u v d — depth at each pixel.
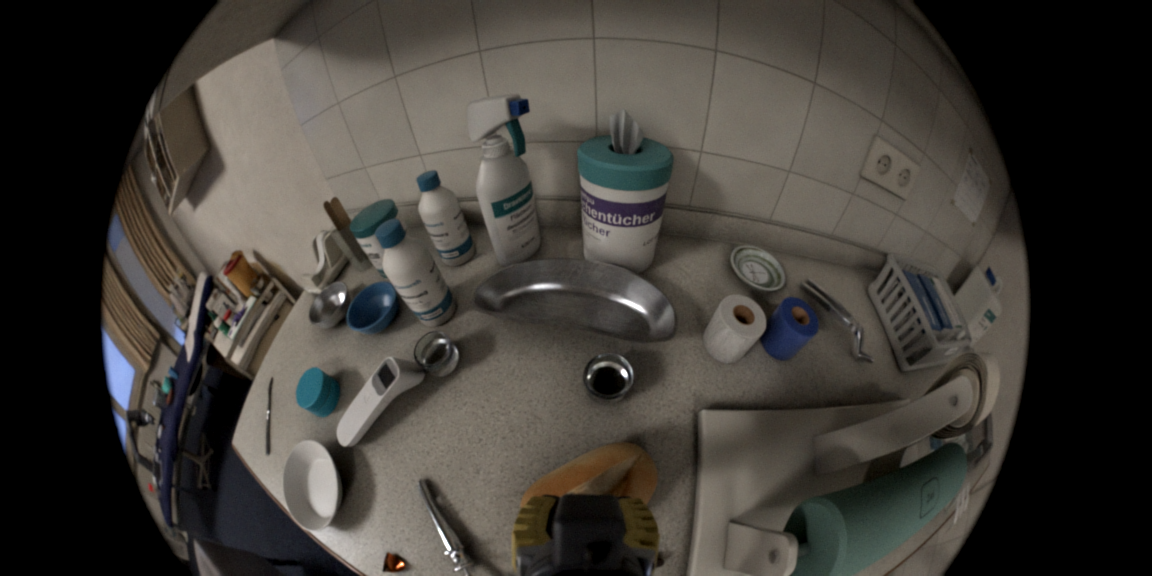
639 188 0.279
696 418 0.268
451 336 0.355
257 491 0.767
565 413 0.286
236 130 0.295
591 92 0.301
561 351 0.332
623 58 0.255
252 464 0.215
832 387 0.259
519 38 0.248
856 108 0.184
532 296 0.384
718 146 0.321
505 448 0.265
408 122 0.354
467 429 0.279
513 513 0.224
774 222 0.385
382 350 0.347
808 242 0.385
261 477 0.207
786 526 0.130
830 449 0.177
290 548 0.613
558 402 0.294
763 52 0.194
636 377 0.305
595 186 0.298
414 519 0.214
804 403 0.255
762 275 0.373
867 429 0.134
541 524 0.123
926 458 0.078
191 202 0.508
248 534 0.534
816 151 0.268
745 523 0.176
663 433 0.263
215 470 0.717
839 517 0.084
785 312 0.269
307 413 0.284
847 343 0.292
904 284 0.236
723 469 0.213
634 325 0.344
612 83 0.286
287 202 0.524
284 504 0.192
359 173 0.440
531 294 0.386
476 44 0.255
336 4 0.150
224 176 0.418
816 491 0.174
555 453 0.260
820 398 0.254
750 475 0.204
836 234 0.359
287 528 0.689
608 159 0.274
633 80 0.277
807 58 0.170
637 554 0.088
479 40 0.250
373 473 0.242
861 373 0.259
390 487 0.234
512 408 0.292
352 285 0.437
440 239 0.389
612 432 0.269
